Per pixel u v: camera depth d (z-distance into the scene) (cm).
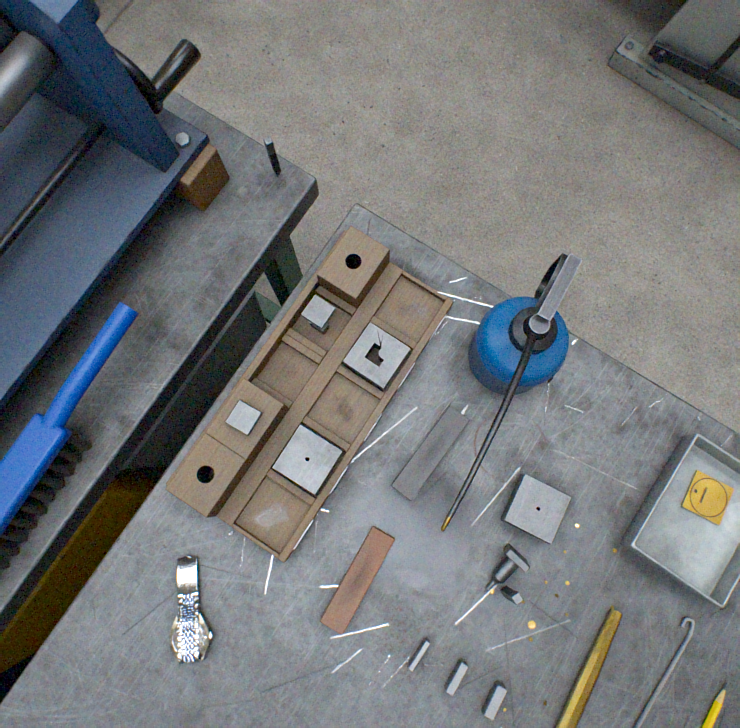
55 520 60.8
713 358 151.9
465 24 170.3
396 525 60.9
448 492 61.6
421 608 59.4
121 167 60.6
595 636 59.0
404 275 64.6
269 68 167.2
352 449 60.8
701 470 62.1
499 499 61.5
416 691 58.0
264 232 67.1
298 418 61.4
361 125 164.0
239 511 59.6
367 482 61.8
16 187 60.1
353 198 159.8
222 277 66.0
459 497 45.7
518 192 160.4
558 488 61.8
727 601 57.2
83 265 58.6
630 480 62.0
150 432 97.5
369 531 60.2
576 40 169.6
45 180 56.2
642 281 155.8
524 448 62.6
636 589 59.9
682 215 159.5
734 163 162.5
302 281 66.0
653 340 152.7
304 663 58.4
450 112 164.9
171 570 60.0
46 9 41.9
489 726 57.4
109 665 58.2
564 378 64.1
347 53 168.3
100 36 45.8
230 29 169.5
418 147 162.8
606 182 161.2
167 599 59.4
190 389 102.0
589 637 59.0
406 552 60.4
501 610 59.5
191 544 60.5
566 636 59.0
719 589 58.9
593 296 154.9
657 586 60.0
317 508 59.7
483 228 158.4
